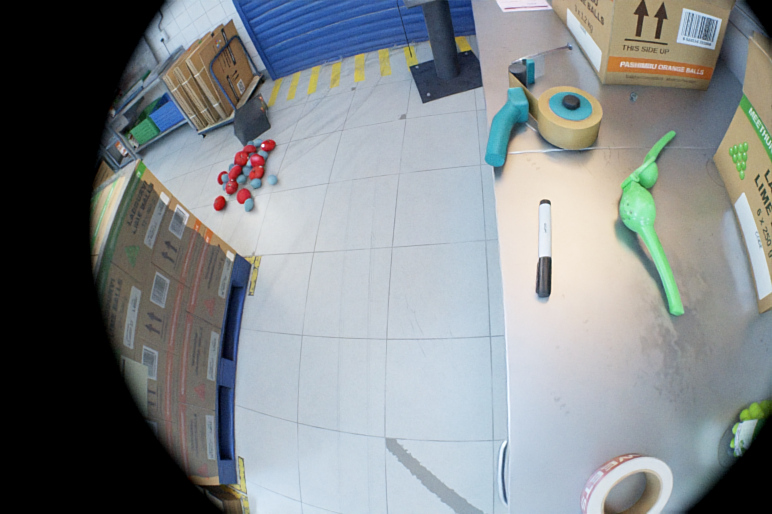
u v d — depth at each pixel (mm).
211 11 1745
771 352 289
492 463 972
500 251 453
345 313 1342
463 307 1292
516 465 312
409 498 923
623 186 440
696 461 252
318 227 1584
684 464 257
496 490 911
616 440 304
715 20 400
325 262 1478
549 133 513
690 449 266
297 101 2201
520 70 561
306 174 1781
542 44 693
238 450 1032
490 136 506
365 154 1777
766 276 318
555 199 481
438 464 992
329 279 1432
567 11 682
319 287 1418
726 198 433
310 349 1277
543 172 507
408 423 1087
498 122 512
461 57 2110
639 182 435
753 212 358
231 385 1179
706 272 383
